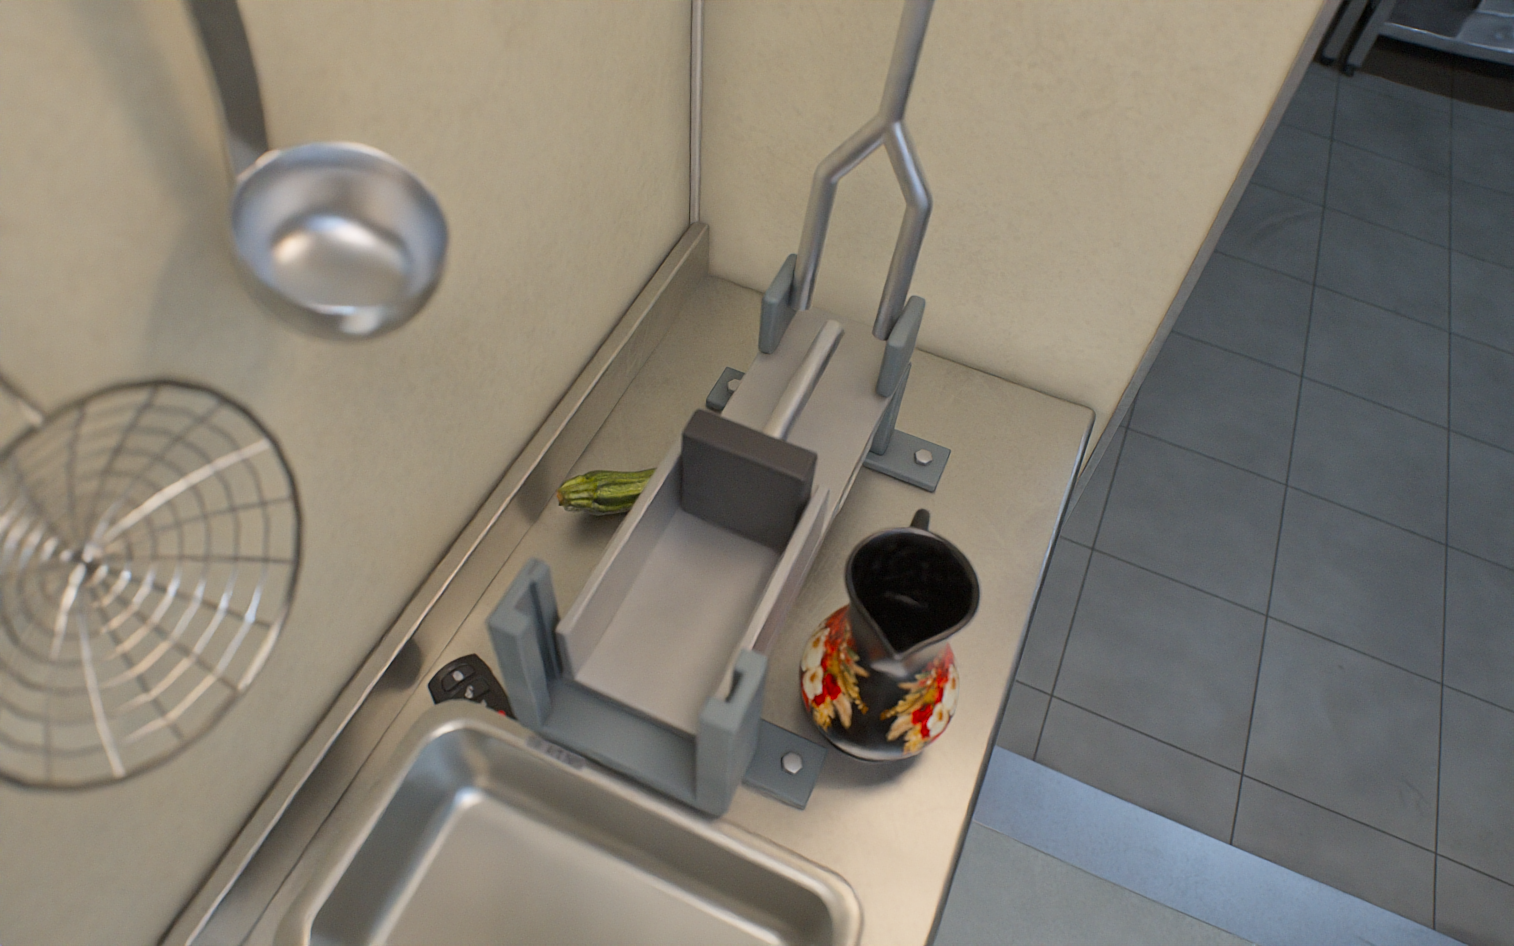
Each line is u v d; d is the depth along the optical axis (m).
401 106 0.451
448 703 0.565
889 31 0.656
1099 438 0.839
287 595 0.393
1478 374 2.070
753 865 0.530
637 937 0.560
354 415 0.502
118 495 0.343
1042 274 0.744
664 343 0.824
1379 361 2.071
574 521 0.718
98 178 0.321
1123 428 1.921
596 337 0.746
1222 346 2.065
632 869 0.581
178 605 0.432
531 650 0.475
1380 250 2.283
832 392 0.669
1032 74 0.637
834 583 0.701
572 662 0.524
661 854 0.573
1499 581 1.767
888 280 0.633
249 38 0.323
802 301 0.662
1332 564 1.767
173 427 0.393
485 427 0.635
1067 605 1.687
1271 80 0.579
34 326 0.319
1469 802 1.524
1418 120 2.612
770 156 0.767
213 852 0.522
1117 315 0.743
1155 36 0.589
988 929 1.381
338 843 0.518
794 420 0.604
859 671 0.561
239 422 0.427
